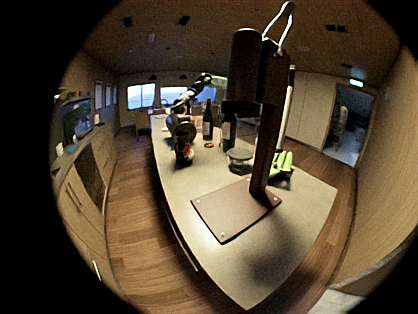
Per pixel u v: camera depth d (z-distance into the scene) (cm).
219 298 39.6
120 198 102.6
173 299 25.6
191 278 53.2
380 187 72.1
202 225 28.7
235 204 36.5
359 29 36.2
